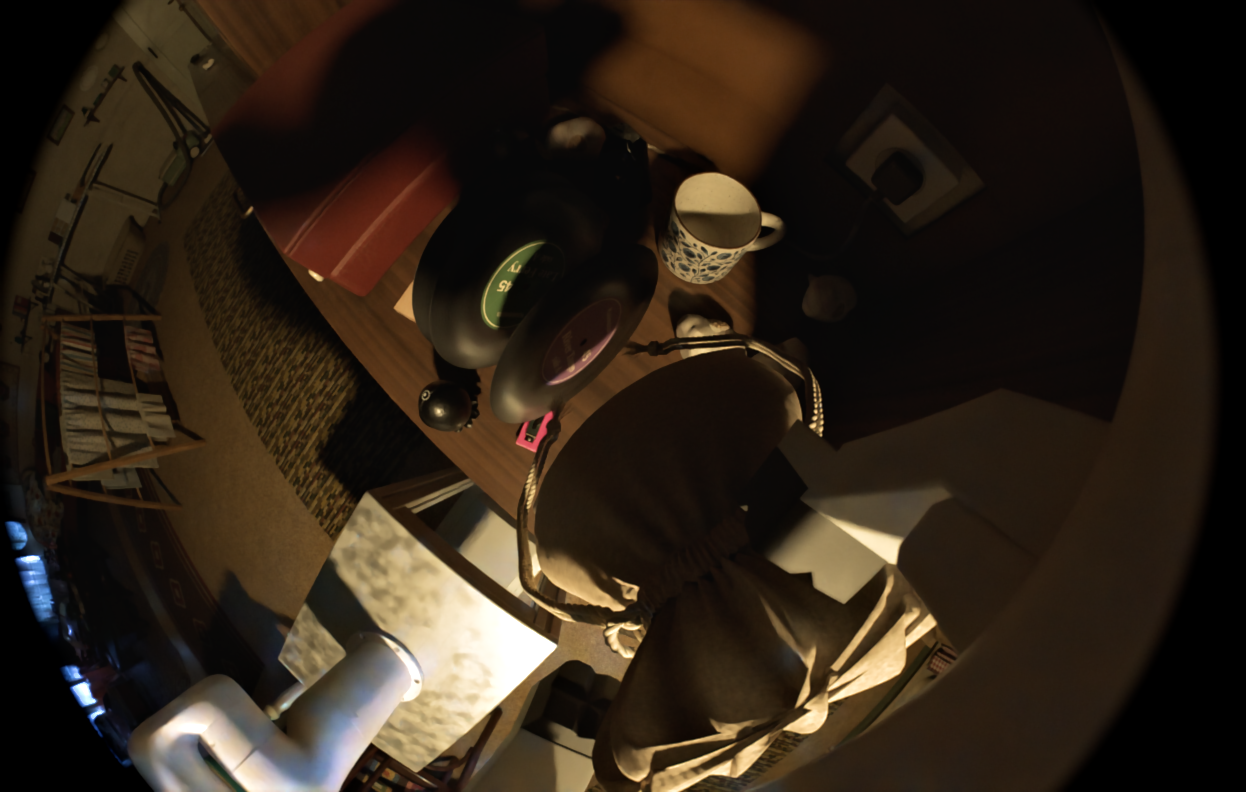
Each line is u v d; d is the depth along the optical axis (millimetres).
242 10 157
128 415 723
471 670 376
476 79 266
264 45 248
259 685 916
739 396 108
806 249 405
